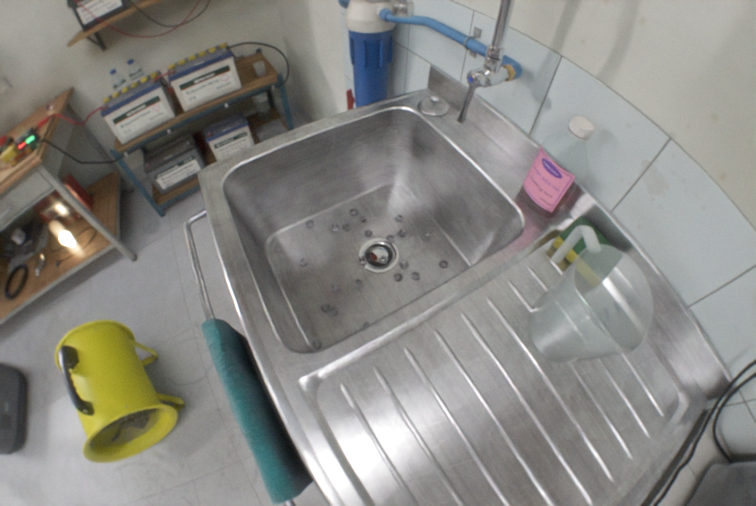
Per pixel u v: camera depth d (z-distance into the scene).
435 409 0.338
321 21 0.990
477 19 0.449
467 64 0.536
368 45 0.632
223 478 0.897
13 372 0.876
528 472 0.292
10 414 0.758
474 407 0.338
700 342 0.305
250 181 0.575
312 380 0.350
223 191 0.503
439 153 0.610
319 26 1.027
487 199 0.543
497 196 0.516
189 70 1.041
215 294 1.277
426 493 0.288
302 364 0.358
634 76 0.278
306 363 0.359
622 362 0.355
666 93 0.251
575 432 0.313
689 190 0.275
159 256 1.372
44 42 0.731
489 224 0.568
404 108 0.621
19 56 0.681
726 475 0.210
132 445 0.819
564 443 0.307
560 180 0.397
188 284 1.298
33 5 0.580
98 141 1.287
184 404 0.998
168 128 1.164
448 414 0.332
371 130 0.641
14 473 0.702
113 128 1.009
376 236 0.718
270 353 0.363
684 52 0.203
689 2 0.165
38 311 1.172
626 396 0.328
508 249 0.442
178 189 1.469
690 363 0.328
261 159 0.552
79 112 1.097
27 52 0.699
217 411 1.027
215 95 1.208
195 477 0.885
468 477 0.295
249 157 0.541
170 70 1.047
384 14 0.541
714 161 0.229
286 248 0.700
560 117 0.420
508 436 0.315
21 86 0.777
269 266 0.659
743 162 0.195
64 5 0.683
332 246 0.704
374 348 0.374
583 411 0.326
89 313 1.195
